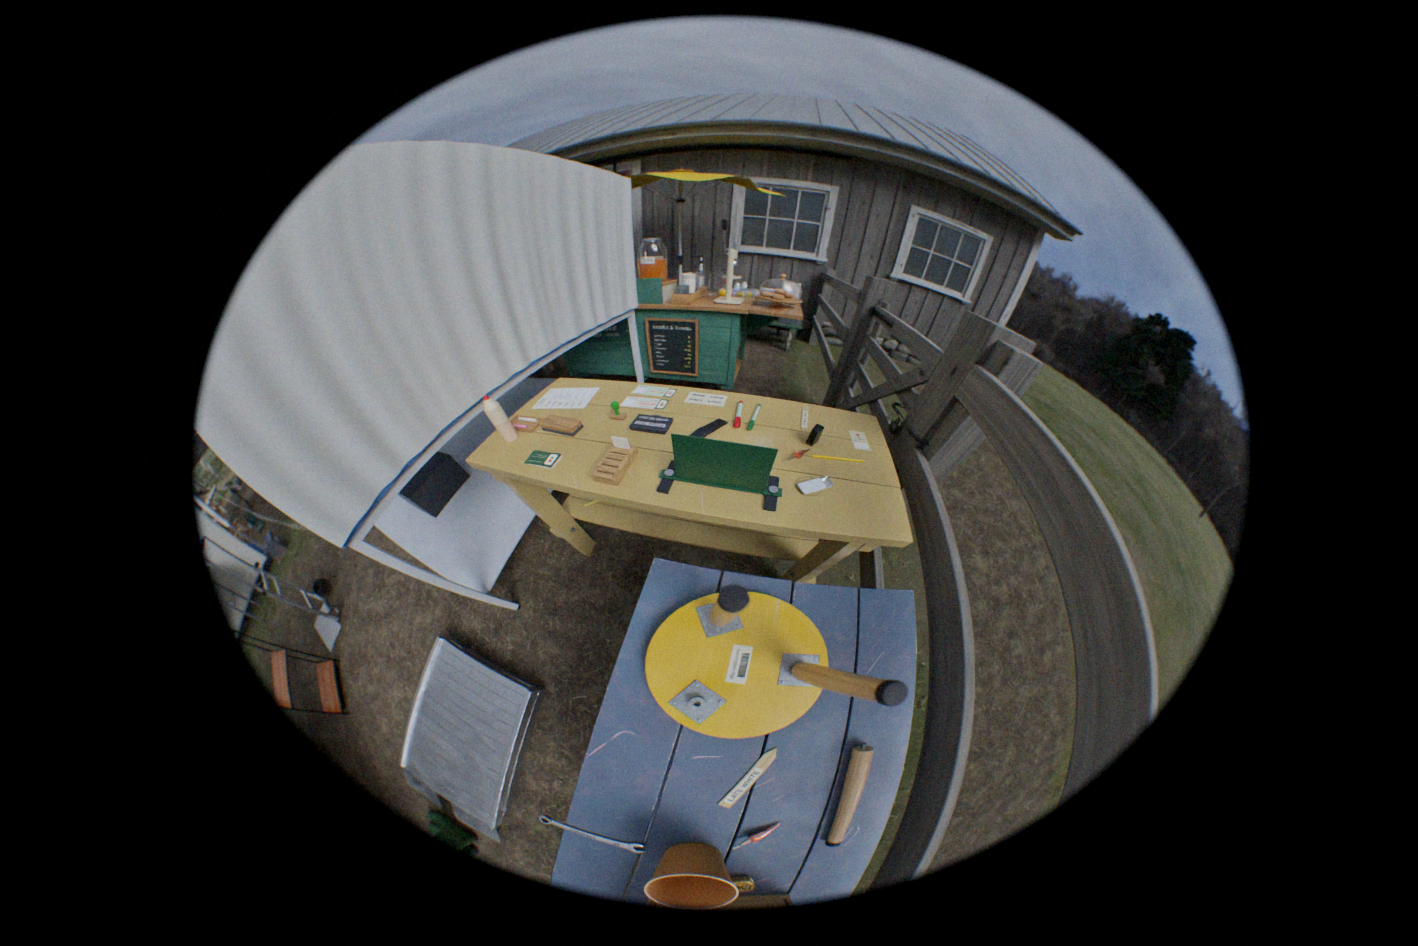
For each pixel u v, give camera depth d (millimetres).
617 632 941
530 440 661
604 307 1127
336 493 253
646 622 385
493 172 264
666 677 304
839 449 689
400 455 429
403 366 379
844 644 362
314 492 199
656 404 795
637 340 1639
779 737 245
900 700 120
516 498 1144
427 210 204
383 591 778
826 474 621
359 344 245
